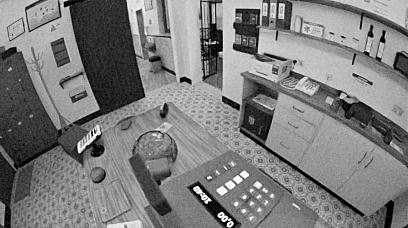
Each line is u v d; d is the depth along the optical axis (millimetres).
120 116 2635
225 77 2535
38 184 1298
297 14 1199
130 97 2895
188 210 330
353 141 876
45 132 1720
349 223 878
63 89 1965
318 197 1239
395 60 518
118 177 598
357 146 850
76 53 1906
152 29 4021
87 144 628
